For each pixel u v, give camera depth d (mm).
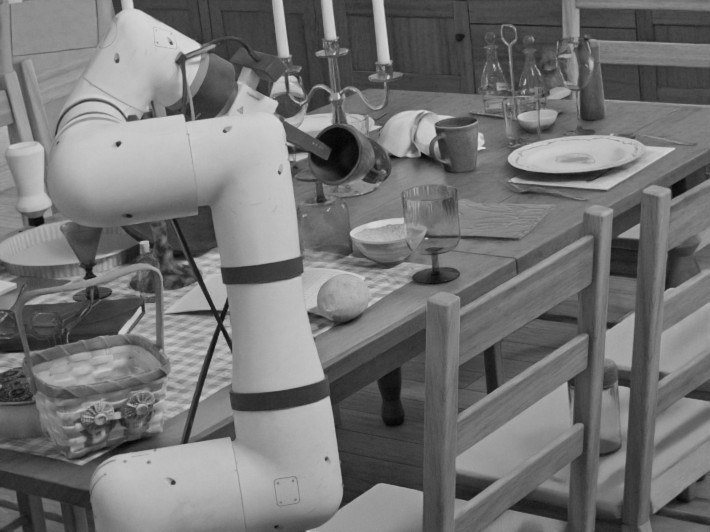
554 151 3778
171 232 3464
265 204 2325
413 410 4637
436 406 2448
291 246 2350
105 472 2341
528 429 3279
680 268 3935
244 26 6684
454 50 6139
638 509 2941
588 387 2784
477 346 2495
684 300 2909
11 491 4426
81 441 2552
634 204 3519
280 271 2336
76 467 2552
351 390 3059
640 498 2933
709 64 4514
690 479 3057
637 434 2898
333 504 2379
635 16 5700
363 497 3086
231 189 2323
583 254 2681
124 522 2318
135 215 2318
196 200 2318
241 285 2341
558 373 2702
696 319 3704
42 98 4286
